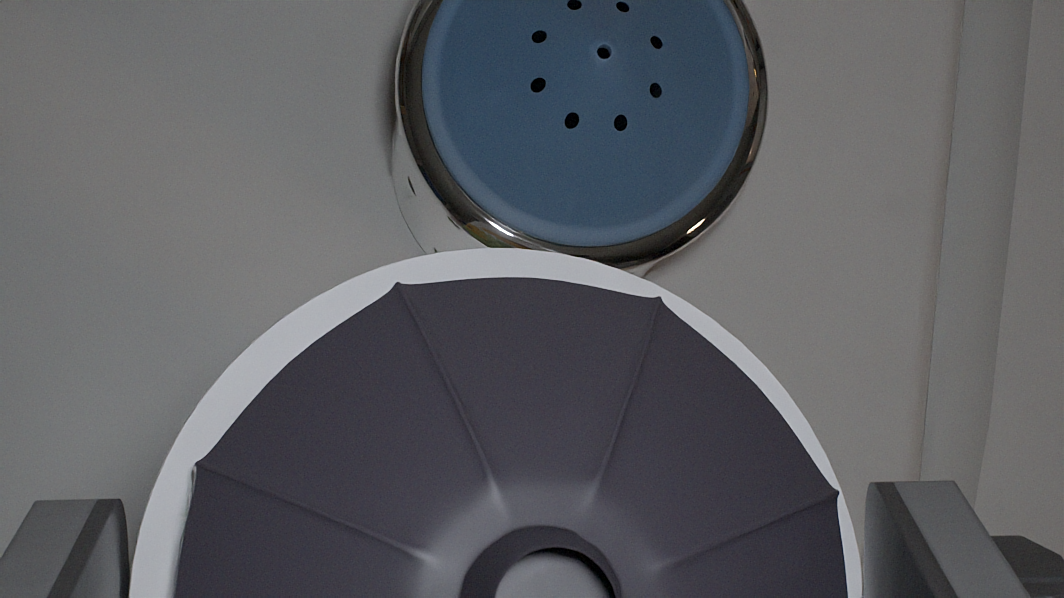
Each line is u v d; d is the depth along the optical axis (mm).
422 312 194
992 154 426
